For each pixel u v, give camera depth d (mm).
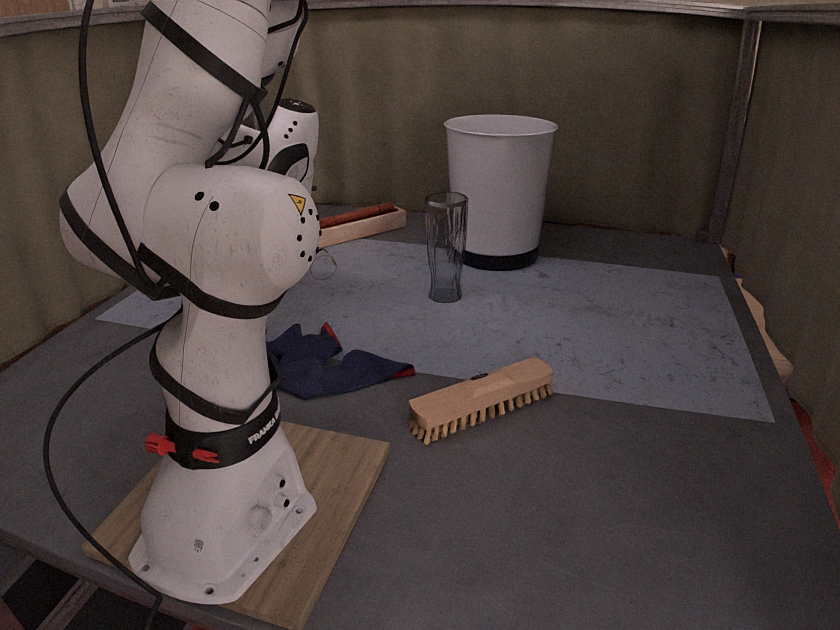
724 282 1194
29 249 975
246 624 526
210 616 535
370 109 1532
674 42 1244
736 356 933
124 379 899
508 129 1302
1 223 895
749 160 1243
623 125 1366
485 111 1451
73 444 756
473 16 1341
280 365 920
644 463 719
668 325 1031
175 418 552
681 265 1274
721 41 1205
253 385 552
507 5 1290
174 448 542
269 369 617
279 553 584
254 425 563
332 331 1007
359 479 683
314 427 796
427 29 1394
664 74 1280
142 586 513
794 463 700
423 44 1413
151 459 734
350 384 881
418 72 1448
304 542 598
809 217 861
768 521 618
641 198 1431
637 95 1319
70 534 614
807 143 880
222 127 505
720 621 510
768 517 623
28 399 846
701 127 1310
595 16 1272
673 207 1432
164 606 558
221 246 436
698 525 622
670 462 718
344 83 1512
